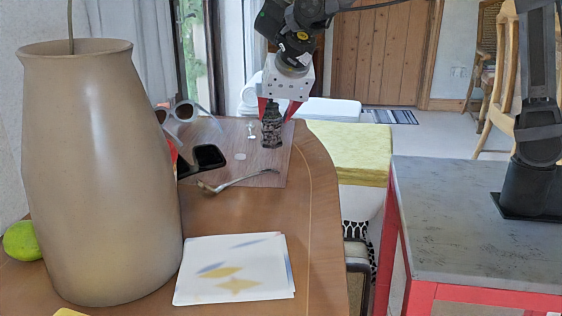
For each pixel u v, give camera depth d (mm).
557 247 581
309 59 767
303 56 747
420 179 765
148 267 506
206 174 835
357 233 1665
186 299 511
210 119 1134
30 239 561
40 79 415
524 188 631
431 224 631
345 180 1529
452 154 3006
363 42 3812
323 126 1854
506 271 534
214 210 714
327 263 588
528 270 536
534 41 562
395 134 3359
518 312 1632
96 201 443
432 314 1621
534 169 616
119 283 492
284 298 525
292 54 746
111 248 469
